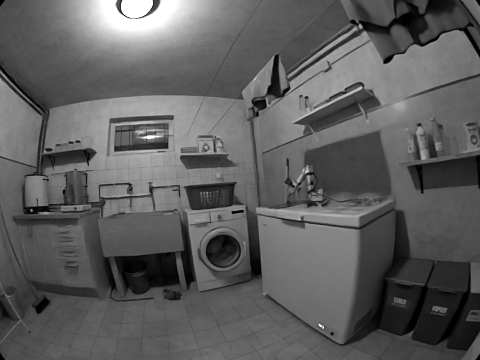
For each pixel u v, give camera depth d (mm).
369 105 1117
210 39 1327
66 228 1168
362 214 713
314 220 955
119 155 1941
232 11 1014
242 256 1713
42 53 616
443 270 466
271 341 885
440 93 542
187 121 2320
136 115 2049
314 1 857
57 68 925
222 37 1320
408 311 522
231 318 1198
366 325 767
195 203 1815
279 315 1174
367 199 1001
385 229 815
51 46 630
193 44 1359
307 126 1813
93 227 1512
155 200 2085
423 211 770
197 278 1646
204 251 1649
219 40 1357
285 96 2084
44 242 1012
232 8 982
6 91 492
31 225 925
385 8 264
